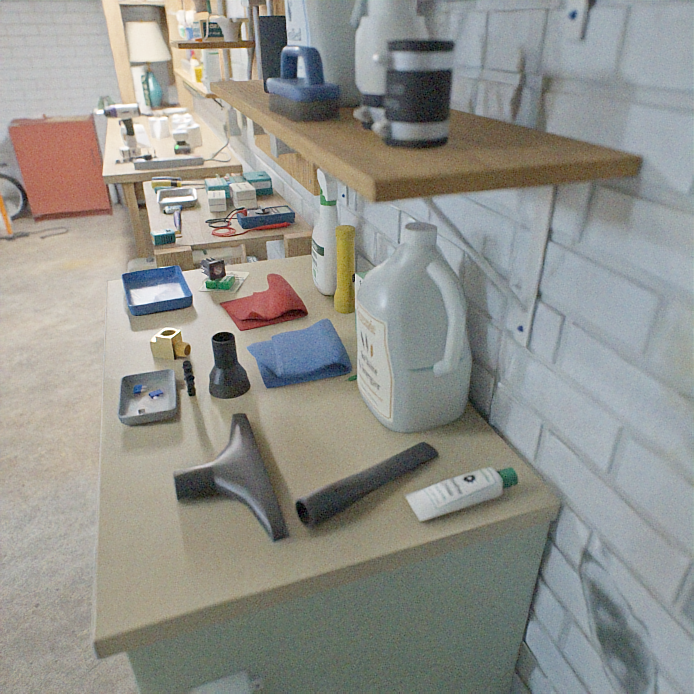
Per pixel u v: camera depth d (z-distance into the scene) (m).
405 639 0.739
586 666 0.715
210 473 0.693
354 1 0.740
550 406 0.693
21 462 2.092
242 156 2.489
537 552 0.746
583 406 0.635
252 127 1.701
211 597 0.582
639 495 0.577
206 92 2.297
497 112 0.691
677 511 0.534
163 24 4.256
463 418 0.842
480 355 0.831
